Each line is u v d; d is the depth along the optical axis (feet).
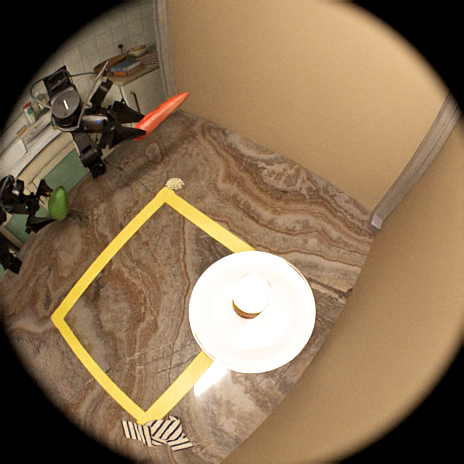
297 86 1.700
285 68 1.616
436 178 1.033
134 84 3.665
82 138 1.863
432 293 0.625
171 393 1.349
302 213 2.125
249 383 1.419
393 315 0.853
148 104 4.341
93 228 2.001
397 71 1.000
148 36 4.397
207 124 2.747
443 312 0.488
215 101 2.446
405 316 0.740
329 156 2.074
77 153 3.685
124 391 1.310
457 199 0.687
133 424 1.155
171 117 2.844
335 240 1.996
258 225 2.053
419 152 1.245
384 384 0.551
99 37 3.255
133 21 3.611
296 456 0.575
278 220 2.082
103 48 3.621
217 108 2.522
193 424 1.225
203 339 1.469
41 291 1.635
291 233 2.022
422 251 0.893
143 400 1.292
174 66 2.303
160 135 2.649
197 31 1.701
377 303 1.121
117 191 2.219
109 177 2.318
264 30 1.385
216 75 2.111
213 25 1.560
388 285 1.116
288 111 1.982
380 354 0.735
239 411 1.300
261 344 1.544
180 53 2.076
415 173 1.405
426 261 0.804
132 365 1.433
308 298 1.618
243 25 1.431
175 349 1.530
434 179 1.064
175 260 1.879
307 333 1.487
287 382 1.417
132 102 3.944
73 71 3.401
